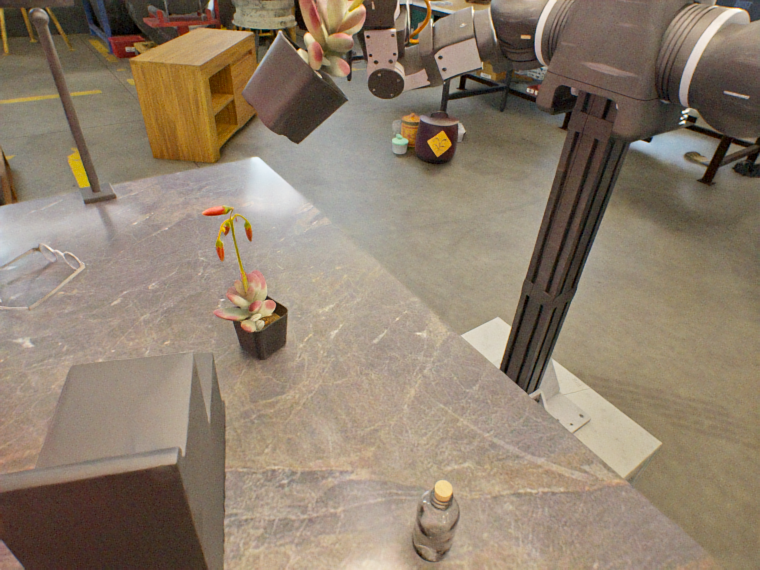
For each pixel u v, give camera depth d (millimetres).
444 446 571
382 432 582
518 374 906
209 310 742
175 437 323
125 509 300
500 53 721
